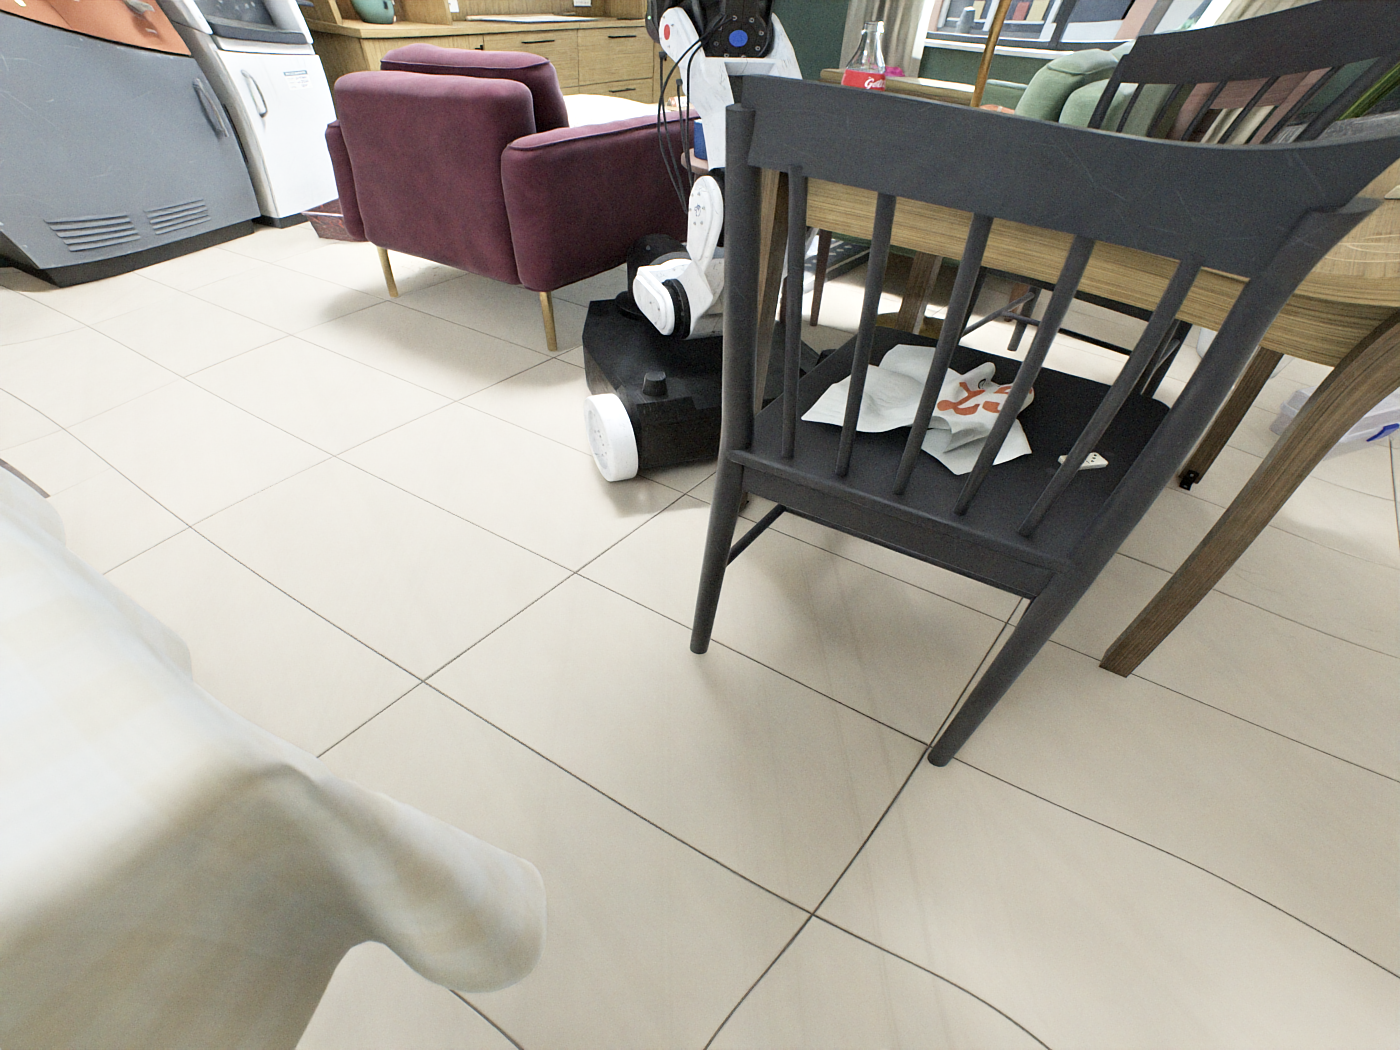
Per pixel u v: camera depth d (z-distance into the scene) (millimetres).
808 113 479
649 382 1307
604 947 761
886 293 2260
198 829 186
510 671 1062
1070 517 725
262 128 2298
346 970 720
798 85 468
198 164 2239
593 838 868
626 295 1732
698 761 957
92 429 1525
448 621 1132
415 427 1563
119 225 2159
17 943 163
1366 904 830
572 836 869
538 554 1263
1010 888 823
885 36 4036
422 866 260
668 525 1337
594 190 1604
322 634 1102
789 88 473
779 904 810
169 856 181
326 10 2382
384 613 1140
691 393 1374
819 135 485
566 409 1647
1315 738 994
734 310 648
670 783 930
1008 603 1209
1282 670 1098
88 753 185
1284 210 376
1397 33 1246
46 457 1435
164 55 2083
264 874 235
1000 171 433
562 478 1438
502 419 1604
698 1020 698
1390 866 865
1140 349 485
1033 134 406
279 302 2064
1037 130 403
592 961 747
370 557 1239
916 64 4063
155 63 2075
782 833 882
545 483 1423
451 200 1604
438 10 2661
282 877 245
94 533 1254
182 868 191
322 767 385
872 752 976
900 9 3881
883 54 4129
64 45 1976
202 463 1434
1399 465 1612
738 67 1044
